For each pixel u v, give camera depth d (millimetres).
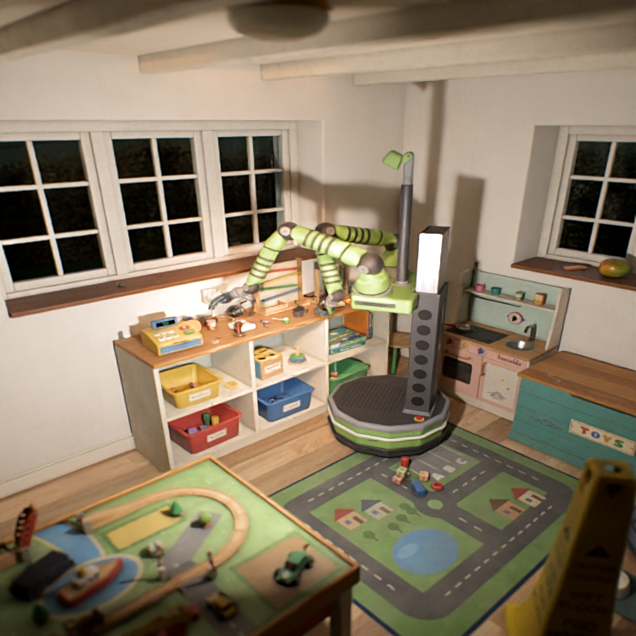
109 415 2778
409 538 2291
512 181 3040
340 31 1497
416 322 2600
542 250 3324
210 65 2003
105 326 2600
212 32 1699
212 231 3047
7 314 2302
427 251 2447
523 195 3027
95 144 2492
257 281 2569
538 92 2787
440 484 2601
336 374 3558
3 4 1290
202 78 2494
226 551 1673
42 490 2598
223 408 2950
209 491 1944
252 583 1569
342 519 2400
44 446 2607
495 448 2920
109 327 2615
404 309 2431
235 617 1462
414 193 3544
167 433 2548
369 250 3622
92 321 2550
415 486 2563
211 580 1580
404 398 2980
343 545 2253
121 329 2659
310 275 3352
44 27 1412
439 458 2834
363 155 3298
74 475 2708
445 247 2531
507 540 2279
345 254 2387
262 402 2965
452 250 3475
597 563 1510
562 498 2532
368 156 3327
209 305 2726
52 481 2663
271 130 3088
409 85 3312
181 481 2015
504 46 1795
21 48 1568
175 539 1735
